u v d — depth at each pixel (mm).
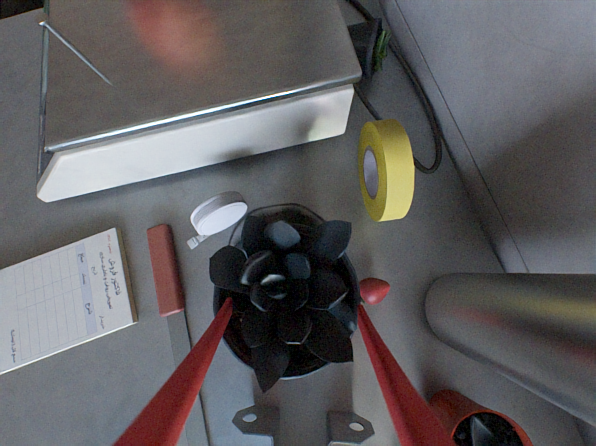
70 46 152
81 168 217
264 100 179
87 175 229
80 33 200
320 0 192
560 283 114
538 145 172
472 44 201
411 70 280
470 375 212
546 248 187
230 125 204
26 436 224
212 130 205
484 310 145
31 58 327
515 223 208
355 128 273
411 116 272
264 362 144
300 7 192
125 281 243
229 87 179
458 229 241
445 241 239
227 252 157
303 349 169
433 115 265
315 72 177
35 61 326
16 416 228
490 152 213
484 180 229
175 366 226
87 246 253
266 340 144
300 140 251
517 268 220
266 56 183
